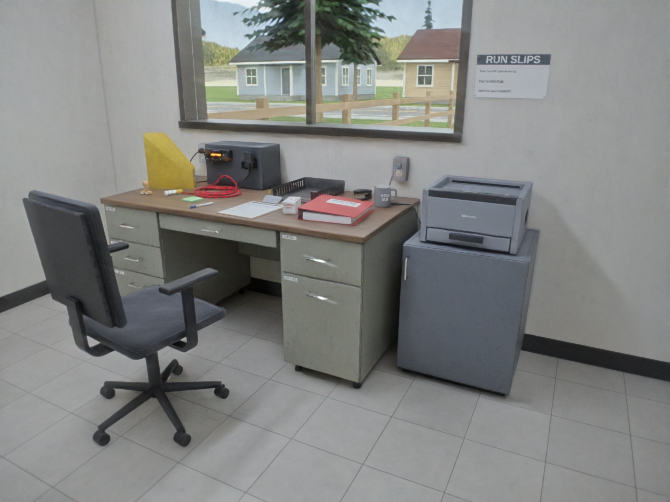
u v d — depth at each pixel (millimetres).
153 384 1995
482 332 2047
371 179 2630
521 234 2016
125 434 1904
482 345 2064
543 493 1625
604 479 1677
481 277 1978
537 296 2410
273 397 2147
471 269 1987
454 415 2028
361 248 1927
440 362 2180
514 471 1724
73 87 3123
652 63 1915
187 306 1714
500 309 1981
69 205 1501
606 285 2247
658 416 1998
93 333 1771
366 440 1886
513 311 1959
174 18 2885
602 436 1890
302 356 2234
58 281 1687
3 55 2694
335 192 2560
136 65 3136
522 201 1876
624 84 1982
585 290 2297
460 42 2217
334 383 2250
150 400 2116
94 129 3316
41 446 1826
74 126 3176
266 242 2132
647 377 2274
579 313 2341
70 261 1570
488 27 2152
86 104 3229
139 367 2364
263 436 1906
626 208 2115
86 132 3264
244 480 1688
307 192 2589
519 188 2176
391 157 2542
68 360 2414
